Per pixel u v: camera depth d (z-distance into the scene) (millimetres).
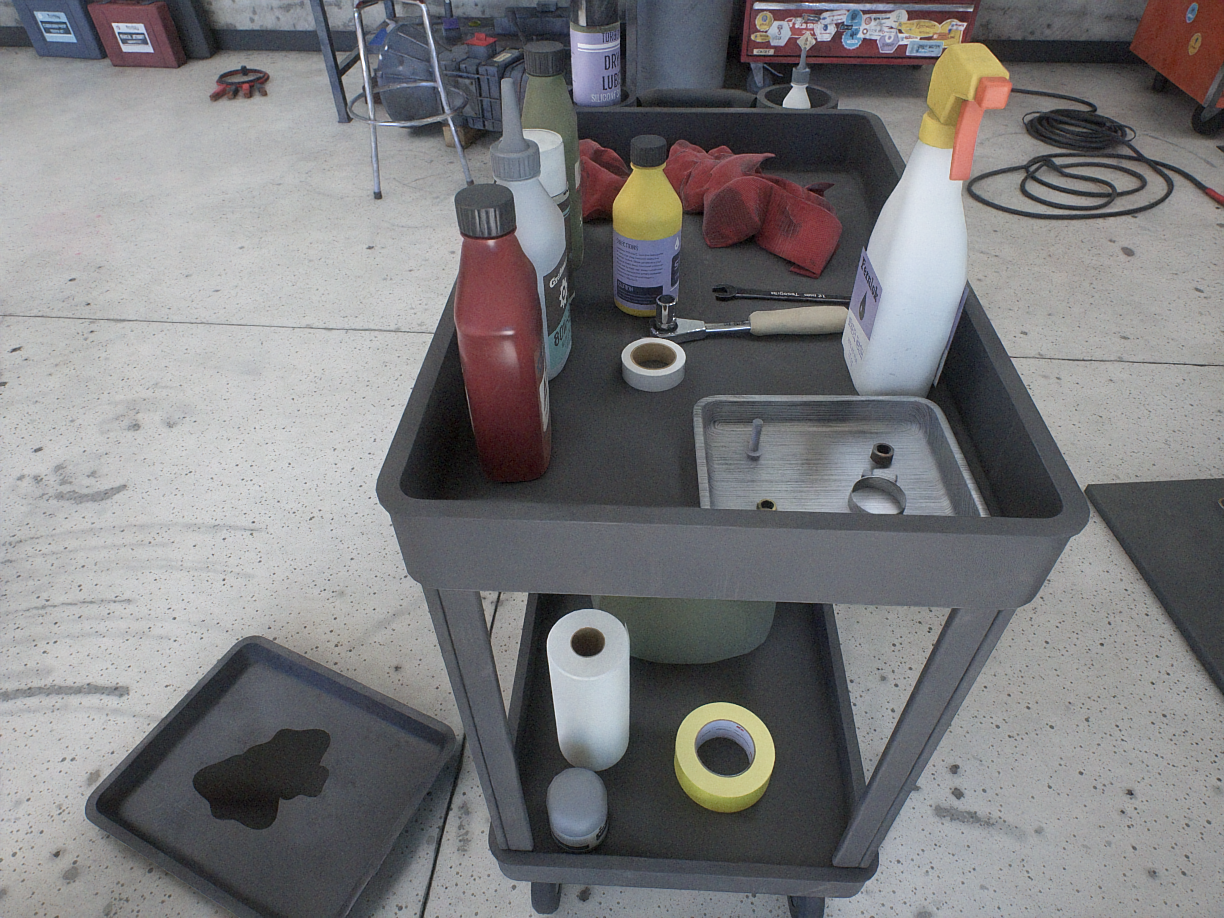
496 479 622
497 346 535
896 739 701
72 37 3957
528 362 551
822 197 944
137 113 3439
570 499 614
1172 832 1164
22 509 1677
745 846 990
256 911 1060
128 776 1213
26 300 2302
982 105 504
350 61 3323
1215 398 1910
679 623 1095
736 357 750
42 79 3796
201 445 1823
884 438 658
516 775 794
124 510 1672
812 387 715
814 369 735
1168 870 1125
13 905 1108
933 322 623
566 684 920
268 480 1735
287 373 2025
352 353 2087
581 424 680
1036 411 571
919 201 596
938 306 613
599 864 920
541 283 652
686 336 763
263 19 4003
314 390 1971
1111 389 1940
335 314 2229
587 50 1018
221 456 1794
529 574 543
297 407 1922
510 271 525
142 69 3894
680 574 534
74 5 3844
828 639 1145
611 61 1034
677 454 651
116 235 2597
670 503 609
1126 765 1239
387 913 1095
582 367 741
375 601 1489
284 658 1355
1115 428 1832
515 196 622
